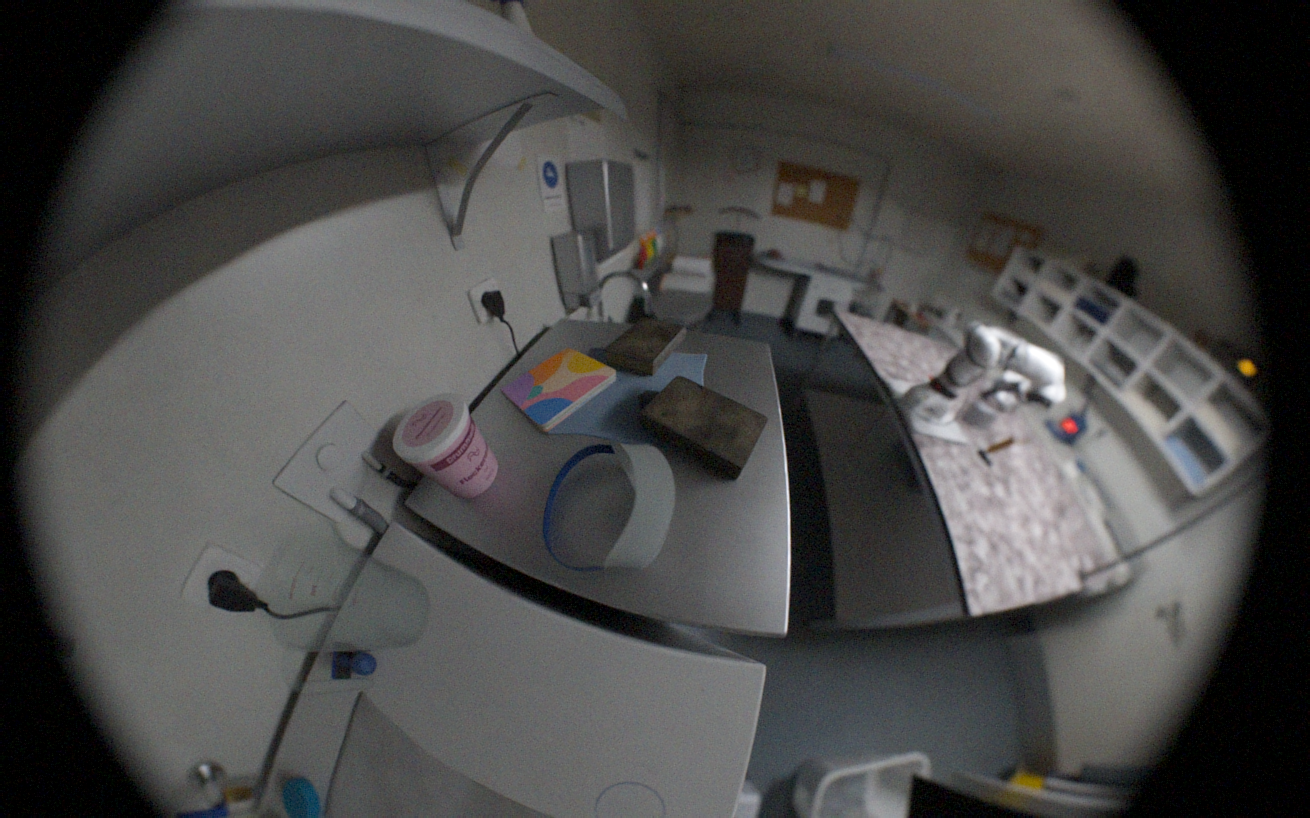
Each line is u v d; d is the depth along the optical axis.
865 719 0.532
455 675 0.169
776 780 0.434
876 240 1.882
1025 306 0.710
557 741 0.136
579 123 0.538
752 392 0.469
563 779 0.107
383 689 0.134
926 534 0.948
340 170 0.139
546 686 0.176
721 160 1.882
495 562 0.634
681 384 0.432
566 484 0.349
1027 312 0.720
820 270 2.085
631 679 0.185
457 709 0.143
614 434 0.408
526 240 0.541
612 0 0.326
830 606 0.980
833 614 0.948
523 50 0.086
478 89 0.132
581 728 0.148
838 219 1.792
